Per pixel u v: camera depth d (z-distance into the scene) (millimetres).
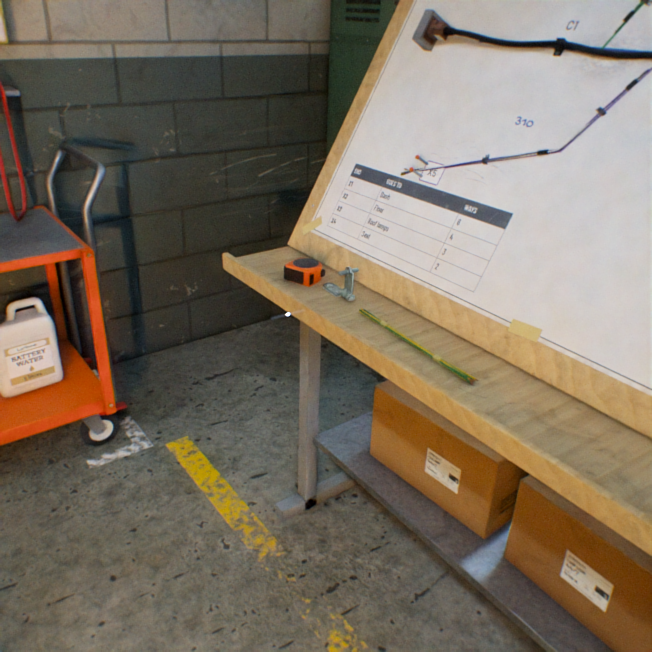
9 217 1976
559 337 1036
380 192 1402
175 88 2277
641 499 798
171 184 2405
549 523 1238
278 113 2570
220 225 2602
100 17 2043
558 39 1161
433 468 1486
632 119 1041
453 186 1265
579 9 1163
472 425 935
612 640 1174
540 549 1275
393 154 1403
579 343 1011
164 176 2377
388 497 1529
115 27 2081
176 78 2266
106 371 1911
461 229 1225
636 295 968
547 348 1046
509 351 1093
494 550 1390
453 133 1298
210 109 2387
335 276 1421
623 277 988
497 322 1122
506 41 1241
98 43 2068
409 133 1385
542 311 1068
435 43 1397
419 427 1488
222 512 1825
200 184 2479
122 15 2080
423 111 1372
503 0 1293
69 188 2184
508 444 885
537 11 1227
